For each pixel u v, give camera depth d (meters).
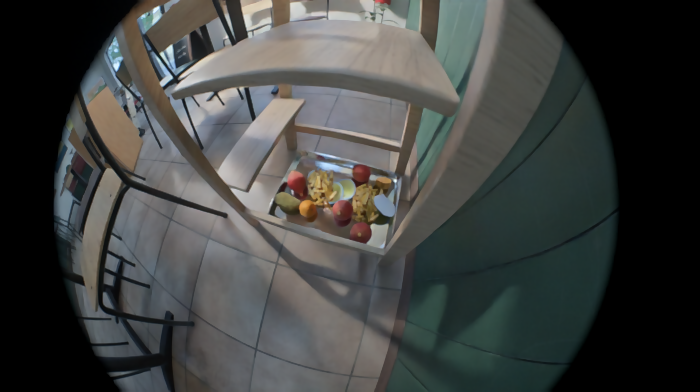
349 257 0.575
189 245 0.582
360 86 0.101
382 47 0.123
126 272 0.474
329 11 0.989
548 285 0.066
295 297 0.518
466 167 0.103
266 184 0.699
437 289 0.307
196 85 0.116
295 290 0.528
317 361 0.422
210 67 0.132
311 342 0.453
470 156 0.094
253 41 0.171
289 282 0.539
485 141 0.078
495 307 0.136
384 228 0.614
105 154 0.116
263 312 0.493
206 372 0.346
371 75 0.092
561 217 0.068
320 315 0.494
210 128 0.904
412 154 0.708
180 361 0.338
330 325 0.479
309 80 0.105
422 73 0.096
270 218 0.470
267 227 0.621
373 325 0.476
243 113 0.939
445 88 0.088
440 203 0.154
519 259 0.123
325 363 0.419
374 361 0.418
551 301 0.054
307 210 0.592
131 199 0.696
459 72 0.284
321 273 0.553
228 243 0.593
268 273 0.550
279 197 0.614
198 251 0.573
